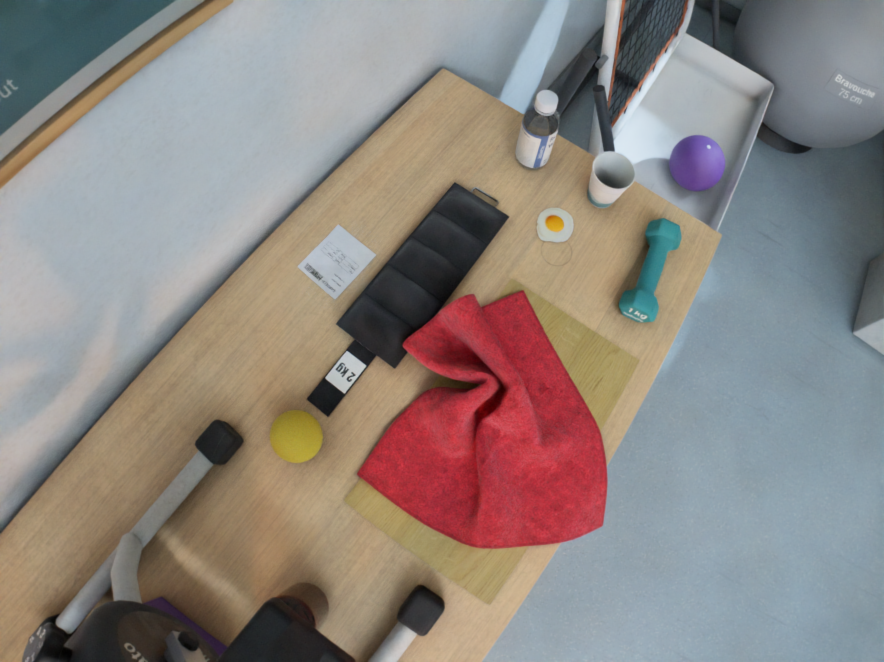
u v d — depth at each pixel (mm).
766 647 996
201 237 645
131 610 322
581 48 2009
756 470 1282
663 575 1112
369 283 737
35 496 498
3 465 450
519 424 613
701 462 1292
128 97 435
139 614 325
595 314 760
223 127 583
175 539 513
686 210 1435
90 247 472
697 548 1155
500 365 635
